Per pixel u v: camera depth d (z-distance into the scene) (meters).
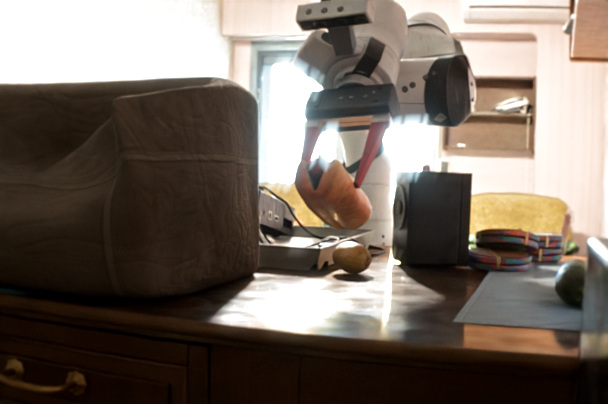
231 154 0.918
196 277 0.845
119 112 0.793
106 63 4.007
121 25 4.120
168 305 0.781
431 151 5.138
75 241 0.748
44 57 3.494
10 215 0.775
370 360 0.667
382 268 1.137
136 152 0.779
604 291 0.407
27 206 0.784
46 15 3.481
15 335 0.800
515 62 4.953
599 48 1.827
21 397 0.809
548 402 0.624
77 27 3.730
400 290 0.935
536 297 0.896
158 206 0.778
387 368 0.669
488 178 5.032
